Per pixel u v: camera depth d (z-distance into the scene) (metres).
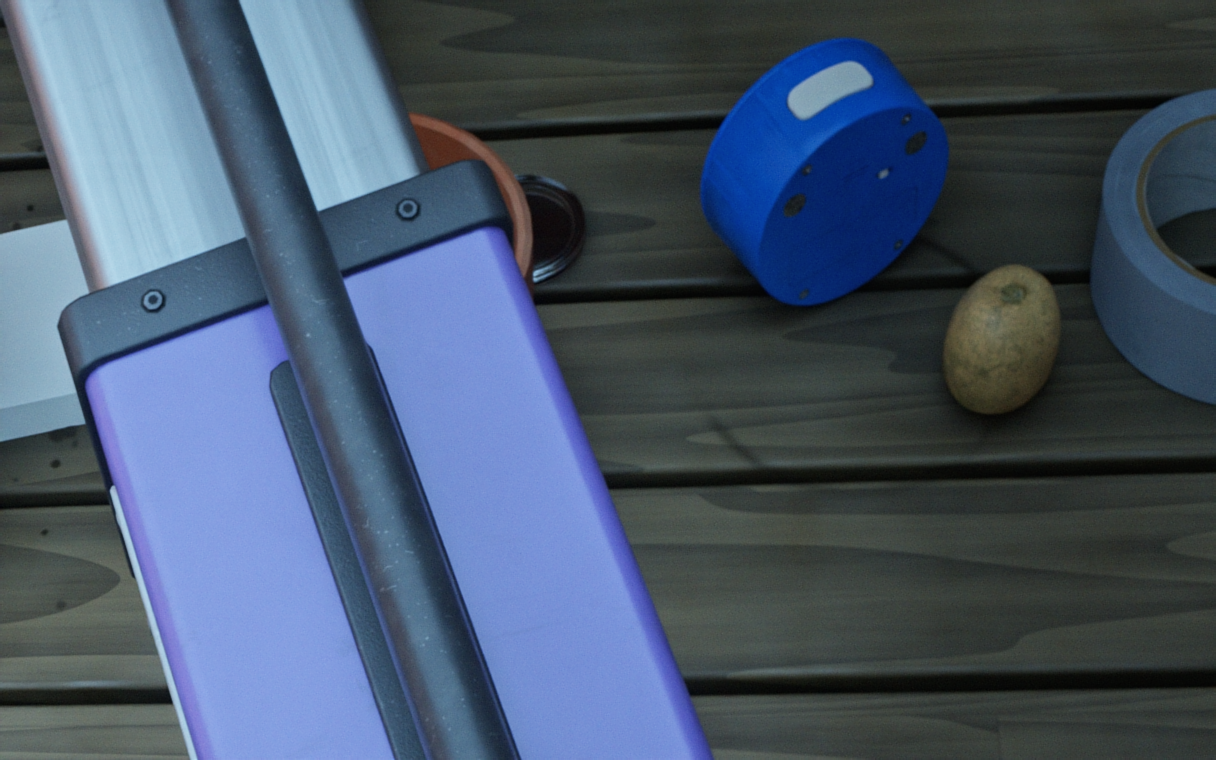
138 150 0.528
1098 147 0.960
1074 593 0.855
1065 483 0.880
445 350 0.488
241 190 0.479
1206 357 0.868
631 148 1.012
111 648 0.932
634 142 1.013
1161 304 0.866
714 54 1.030
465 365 0.486
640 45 1.042
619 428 0.936
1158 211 0.924
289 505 0.480
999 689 0.853
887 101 0.880
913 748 0.837
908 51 1.009
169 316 0.499
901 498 0.892
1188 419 0.883
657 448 0.927
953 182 0.966
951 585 0.868
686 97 1.020
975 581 0.867
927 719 0.842
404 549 0.440
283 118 0.488
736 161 0.903
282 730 0.463
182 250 0.516
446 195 0.500
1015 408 0.892
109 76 0.537
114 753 0.907
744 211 0.903
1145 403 0.891
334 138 0.521
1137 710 0.825
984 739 0.833
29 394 0.982
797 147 0.882
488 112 1.039
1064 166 0.959
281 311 0.467
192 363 0.496
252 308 0.498
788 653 0.868
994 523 0.878
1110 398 0.895
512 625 0.463
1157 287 0.863
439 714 0.428
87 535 0.964
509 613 0.464
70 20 0.544
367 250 0.497
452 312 0.491
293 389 0.487
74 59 0.540
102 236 0.521
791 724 0.852
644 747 0.450
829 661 0.863
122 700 0.929
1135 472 0.886
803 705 0.855
